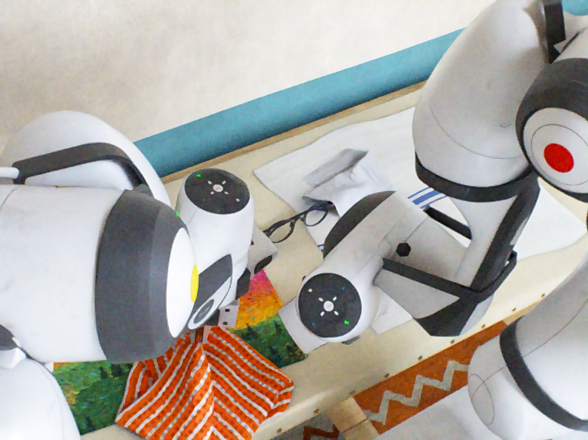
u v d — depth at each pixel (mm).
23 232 535
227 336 1318
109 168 629
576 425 844
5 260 529
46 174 614
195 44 1453
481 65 722
